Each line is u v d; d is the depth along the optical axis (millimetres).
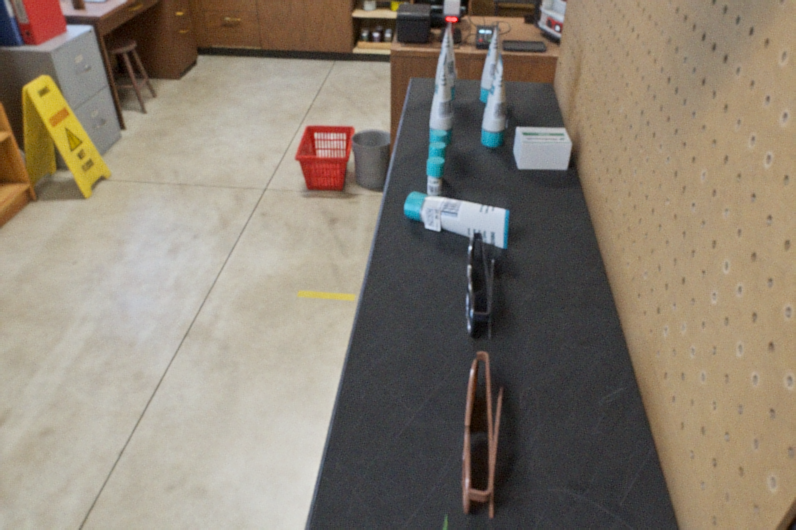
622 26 707
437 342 609
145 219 3343
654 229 553
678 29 525
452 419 533
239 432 2211
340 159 3430
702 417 429
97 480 2050
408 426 526
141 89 4870
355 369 579
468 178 879
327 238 3207
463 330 624
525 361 589
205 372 2443
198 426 2231
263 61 5423
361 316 640
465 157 932
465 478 440
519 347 604
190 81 5018
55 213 3386
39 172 3582
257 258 3061
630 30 673
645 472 491
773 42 366
